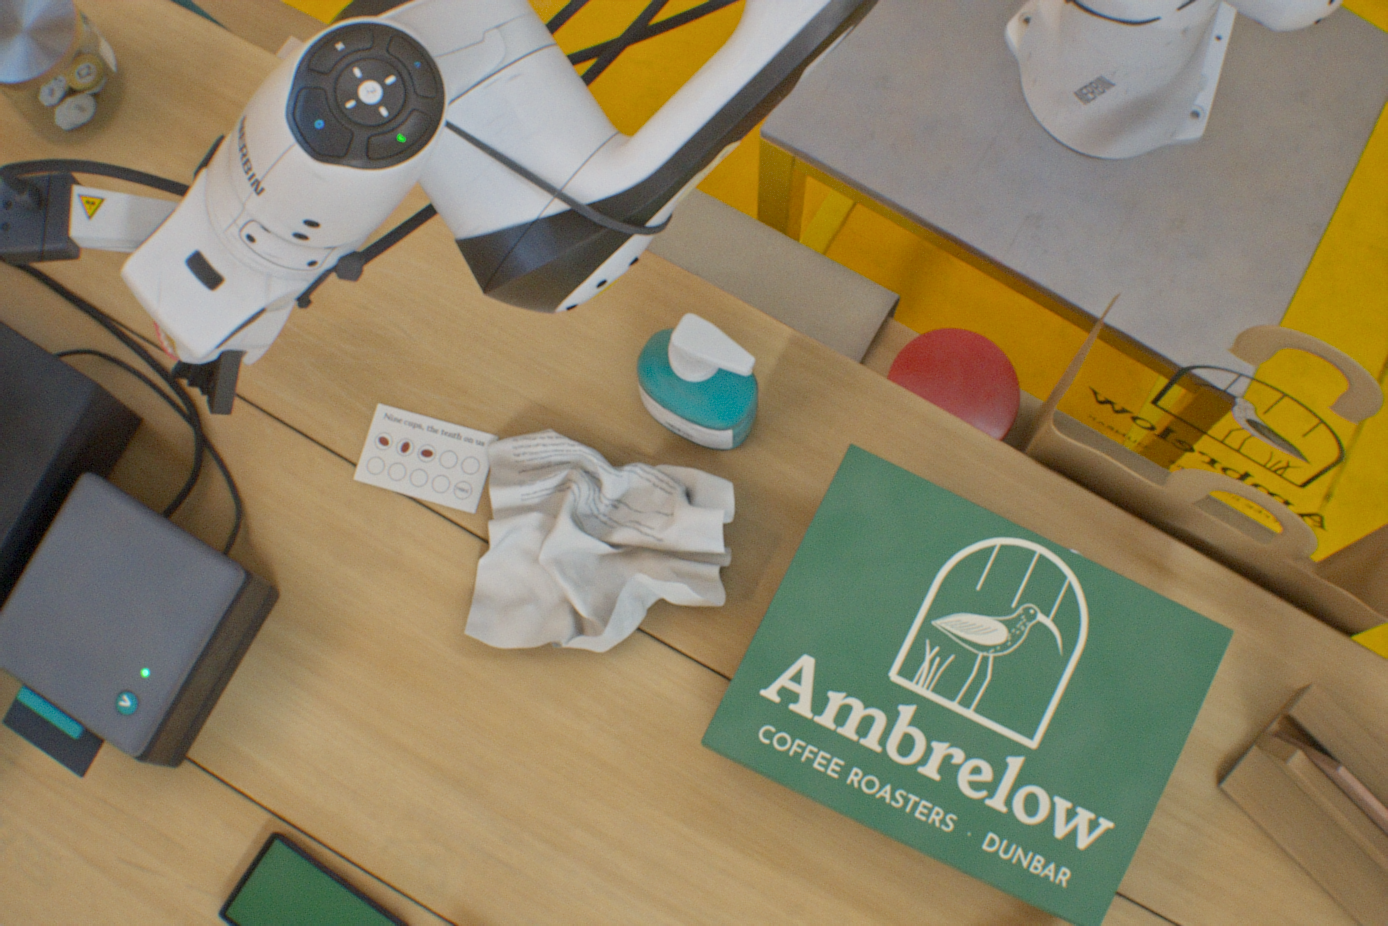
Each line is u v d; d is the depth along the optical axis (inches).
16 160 48.11
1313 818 43.31
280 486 45.90
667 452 46.06
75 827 43.85
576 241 32.56
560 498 45.40
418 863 43.69
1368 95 56.68
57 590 41.27
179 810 43.97
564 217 32.53
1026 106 56.53
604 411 46.31
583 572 44.78
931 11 57.32
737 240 57.53
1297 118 56.47
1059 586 41.12
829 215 76.50
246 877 43.16
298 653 44.90
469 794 44.08
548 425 46.24
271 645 44.95
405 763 44.26
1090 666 40.69
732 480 45.88
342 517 45.71
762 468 45.95
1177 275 55.21
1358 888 42.87
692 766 44.23
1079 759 40.20
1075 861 39.67
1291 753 39.06
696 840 43.81
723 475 45.91
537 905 43.45
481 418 46.29
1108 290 55.10
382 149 29.69
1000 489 45.80
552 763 44.26
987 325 83.78
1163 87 52.49
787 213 62.06
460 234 33.61
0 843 43.73
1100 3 48.76
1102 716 40.43
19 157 48.13
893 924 43.30
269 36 59.82
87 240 34.38
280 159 29.91
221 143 33.47
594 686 44.70
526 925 43.33
